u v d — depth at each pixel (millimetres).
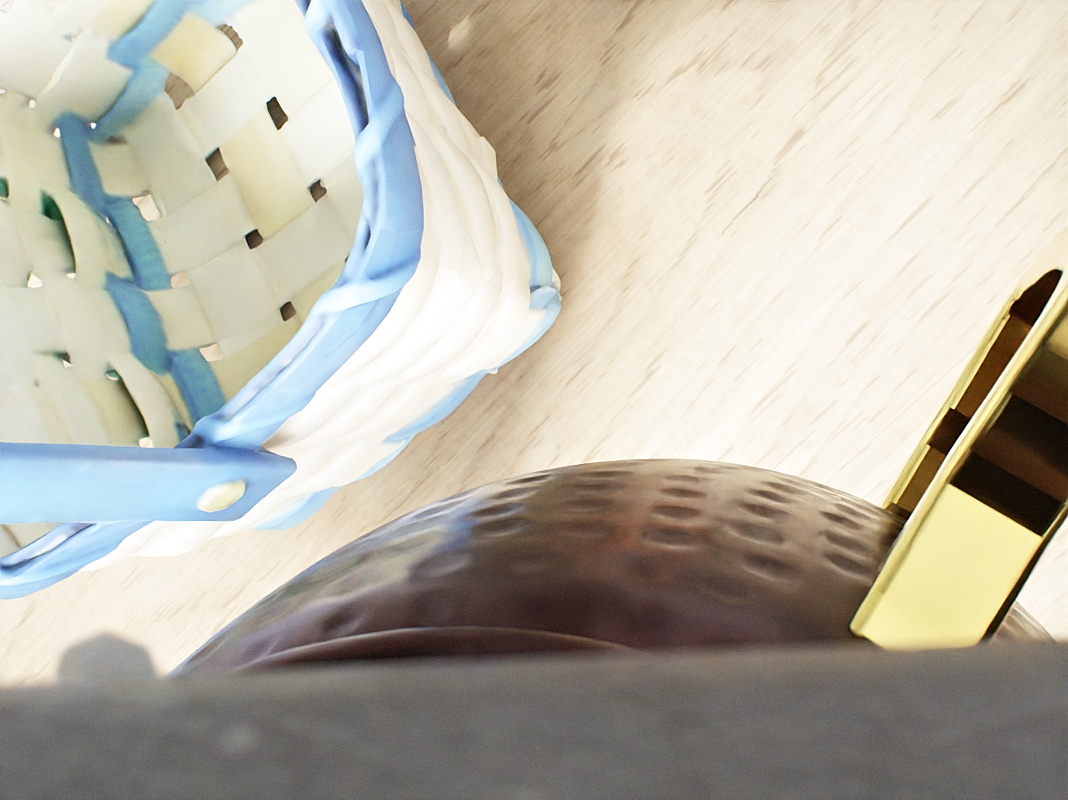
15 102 435
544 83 406
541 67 407
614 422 380
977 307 345
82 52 435
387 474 407
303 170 434
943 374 346
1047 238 340
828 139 368
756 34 381
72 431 385
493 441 395
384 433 367
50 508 267
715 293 374
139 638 435
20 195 424
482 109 414
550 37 408
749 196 374
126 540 333
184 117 454
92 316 409
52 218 430
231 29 459
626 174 391
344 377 306
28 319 397
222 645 105
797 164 370
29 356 391
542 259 367
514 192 405
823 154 367
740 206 375
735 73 382
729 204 376
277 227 435
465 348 353
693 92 386
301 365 285
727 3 386
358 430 353
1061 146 342
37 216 424
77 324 404
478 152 360
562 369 389
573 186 397
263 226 437
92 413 392
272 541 420
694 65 387
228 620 423
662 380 376
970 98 354
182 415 415
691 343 375
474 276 319
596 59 400
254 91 443
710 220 378
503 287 345
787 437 360
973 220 348
